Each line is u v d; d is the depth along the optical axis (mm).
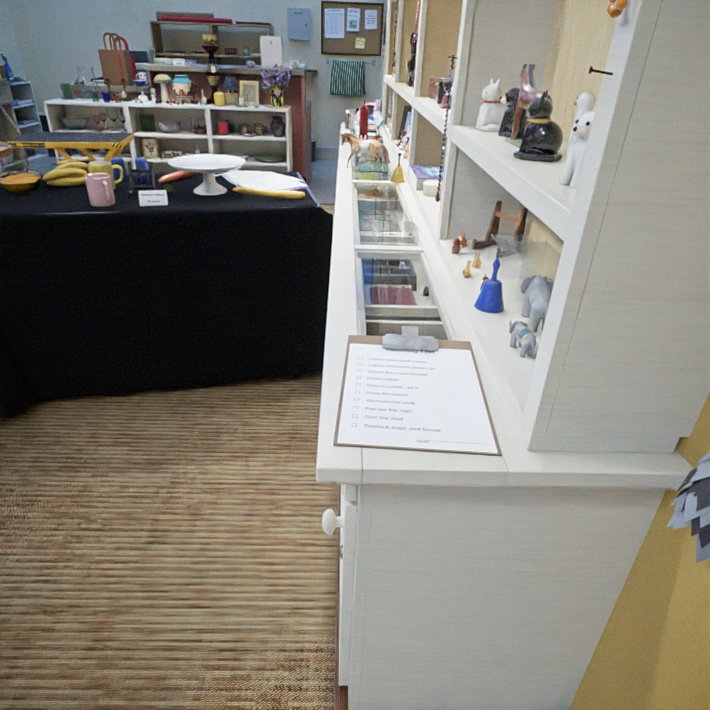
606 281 598
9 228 1697
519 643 942
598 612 900
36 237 1728
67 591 1364
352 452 708
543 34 1192
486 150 965
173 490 1683
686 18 472
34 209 1746
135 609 1327
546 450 722
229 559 1465
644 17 472
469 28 1174
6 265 1750
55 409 2029
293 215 1885
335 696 1076
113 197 1820
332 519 881
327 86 6323
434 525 791
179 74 4457
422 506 771
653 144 525
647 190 548
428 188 1818
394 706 1043
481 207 1384
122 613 1317
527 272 1228
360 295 1219
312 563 1462
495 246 1385
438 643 940
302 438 1926
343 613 967
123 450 1839
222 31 6032
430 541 808
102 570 1422
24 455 1801
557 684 1010
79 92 4517
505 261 1288
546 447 719
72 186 2038
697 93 503
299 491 1697
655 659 776
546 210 673
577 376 661
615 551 824
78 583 1385
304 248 1957
